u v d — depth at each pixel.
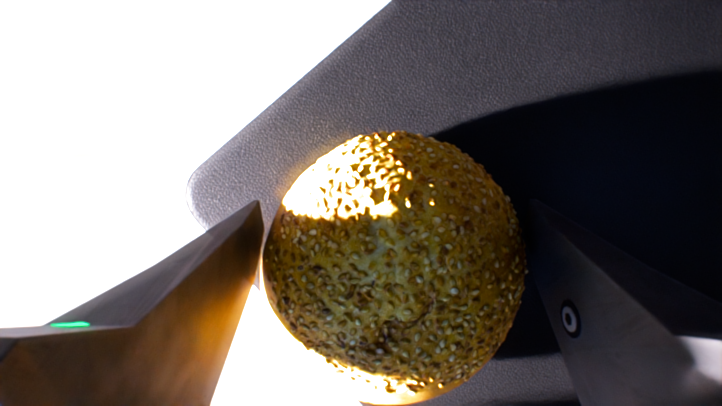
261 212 0.129
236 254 0.111
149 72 0.137
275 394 0.150
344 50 0.133
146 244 0.144
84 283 0.145
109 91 0.138
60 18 0.135
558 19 0.134
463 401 0.147
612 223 0.141
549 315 0.111
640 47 0.135
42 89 0.137
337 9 0.136
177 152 0.140
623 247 0.142
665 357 0.072
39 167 0.140
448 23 0.133
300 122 0.135
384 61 0.134
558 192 0.140
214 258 0.100
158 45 0.136
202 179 0.137
